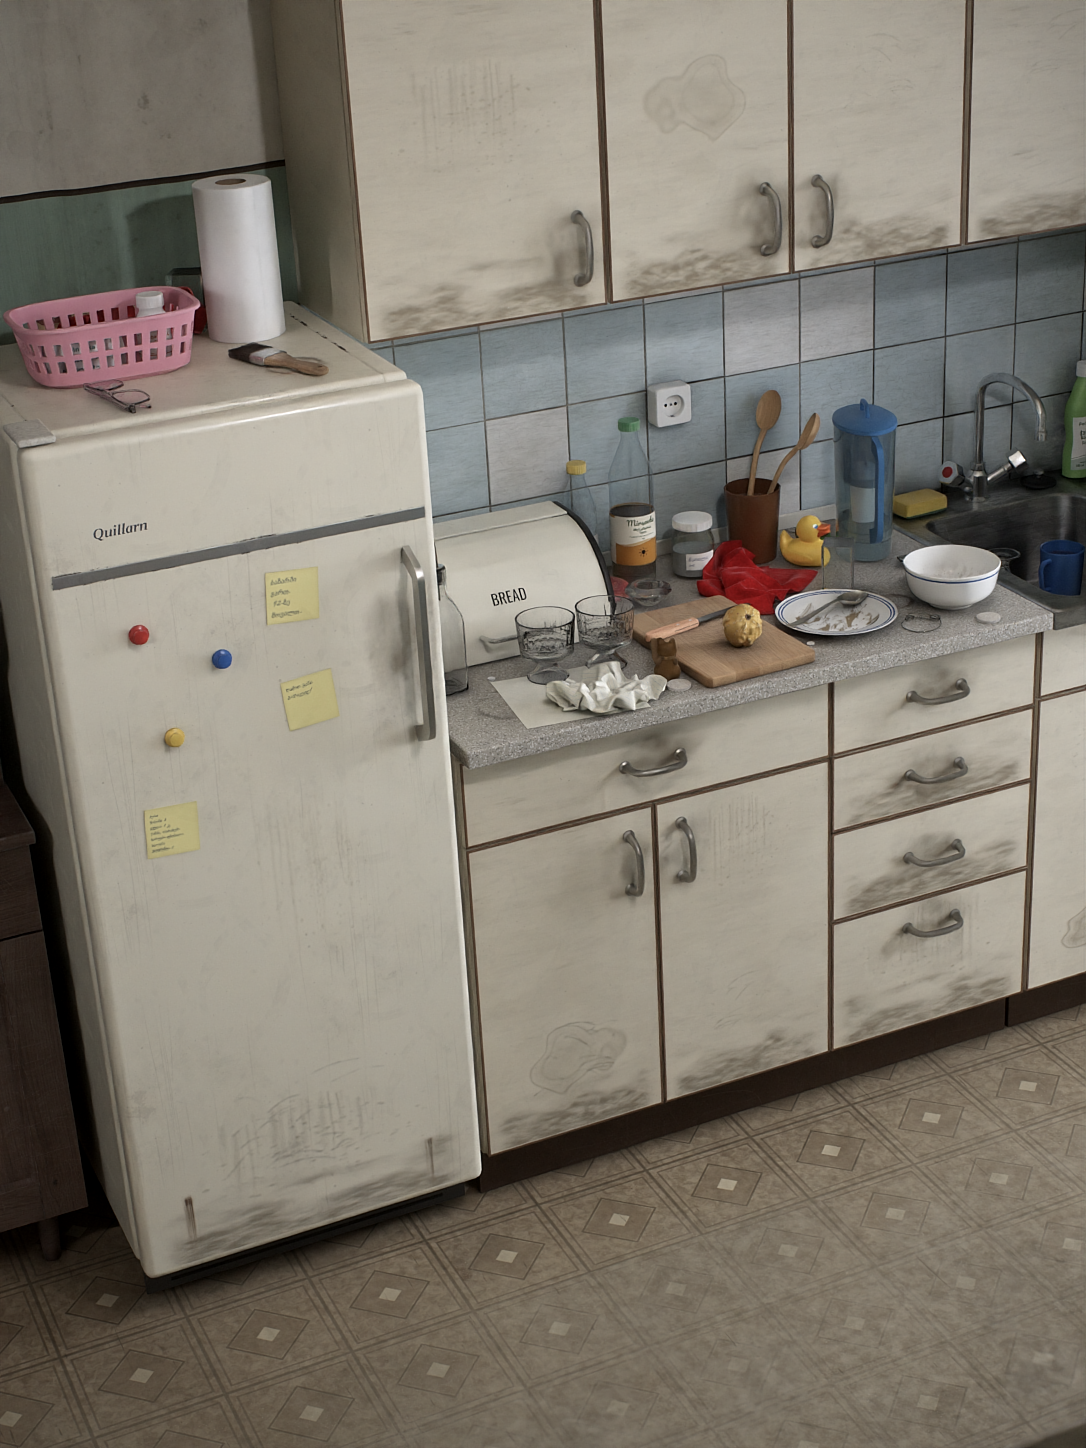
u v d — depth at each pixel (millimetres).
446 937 3490
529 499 3950
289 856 3322
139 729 3149
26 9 3319
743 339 4012
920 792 3835
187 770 3203
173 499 3048
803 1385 3354
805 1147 3891
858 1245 3644
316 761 3284
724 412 4051
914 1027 4097
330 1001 3444
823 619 3774
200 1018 3359
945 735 3813
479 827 3490
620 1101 3806
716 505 4113
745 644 3636
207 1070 3397
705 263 3584
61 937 3523
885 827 3831
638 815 3608
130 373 3203
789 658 3601
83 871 3206
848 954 3900
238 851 3284
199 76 3459
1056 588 4229
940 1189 3766
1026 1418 3268
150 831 3212
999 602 3816
